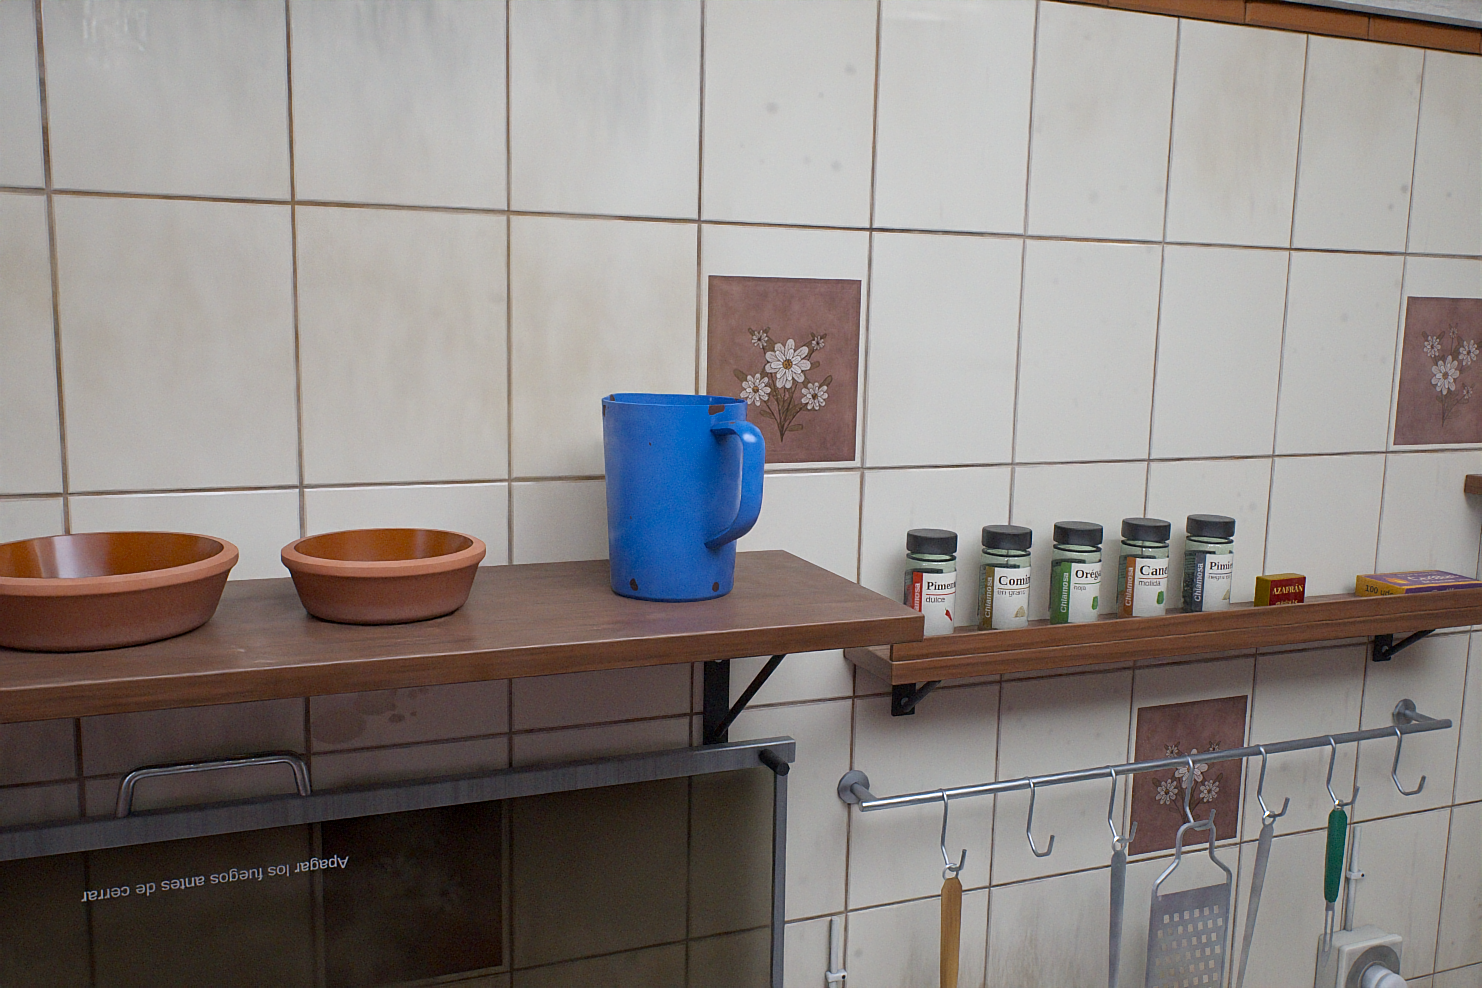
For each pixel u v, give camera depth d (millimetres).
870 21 1045
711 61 1000
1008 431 1152
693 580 878
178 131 869
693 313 1024
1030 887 1236
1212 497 1251
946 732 1174
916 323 1101
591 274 989
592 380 1001
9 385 853
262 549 928
